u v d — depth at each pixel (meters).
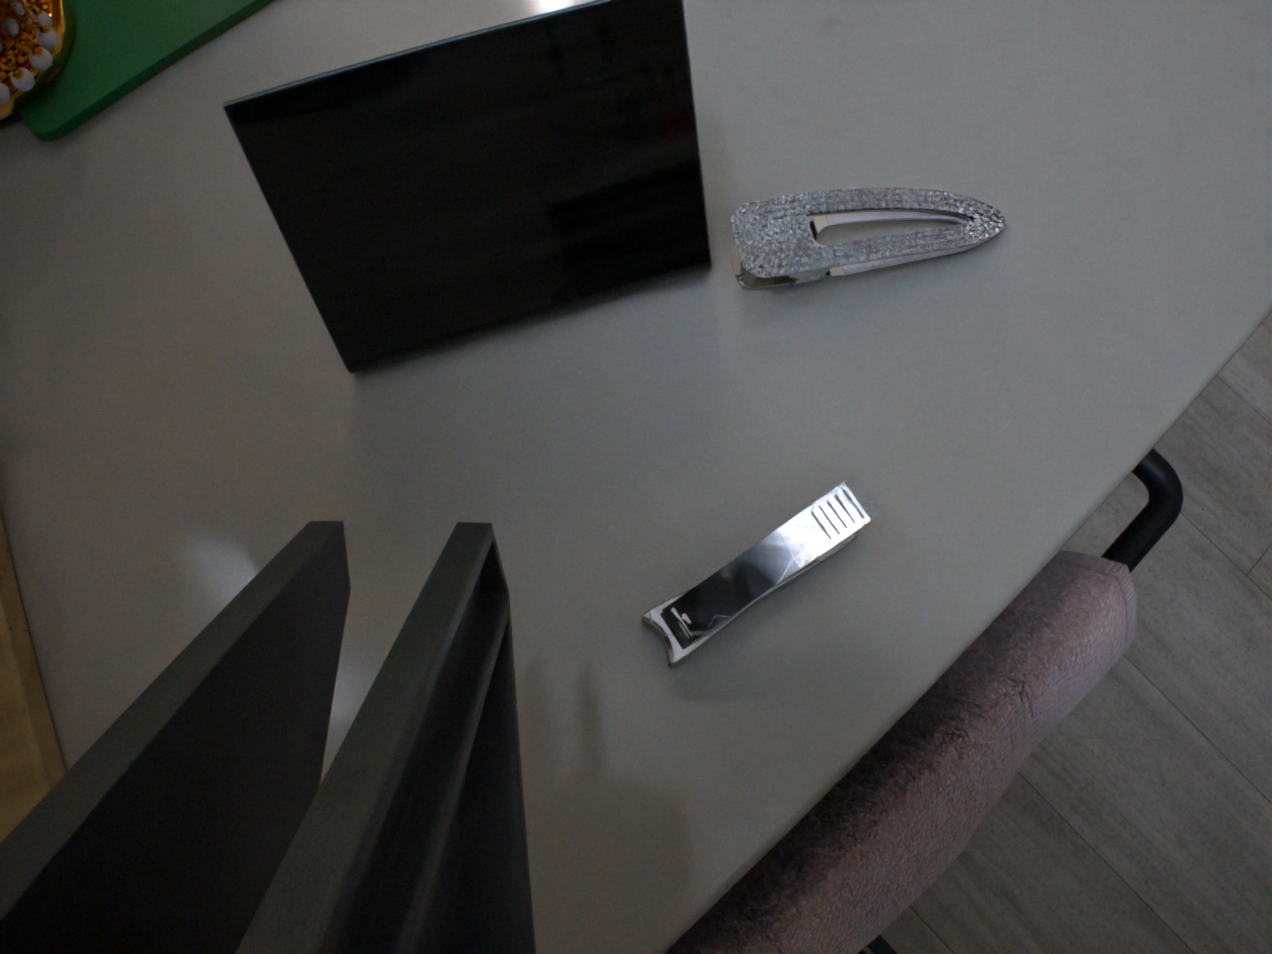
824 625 0.208
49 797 0.055
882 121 0.252
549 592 0.211
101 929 0.054
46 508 0.220
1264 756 0.899
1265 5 0.267
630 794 0.197
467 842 0.094
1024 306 0.233
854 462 0.220
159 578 0.214
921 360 0.228
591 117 0.193
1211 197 0.243
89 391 0.230
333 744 0.201
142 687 0.206
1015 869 0.873
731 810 0.196
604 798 0.197
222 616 0.082
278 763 0.086
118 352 0.233
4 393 0.230
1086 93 0.255
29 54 0.230
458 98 0.183
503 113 0.187
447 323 0.220
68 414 0.228
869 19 0.264
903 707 0.202
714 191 0.245
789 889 0.285
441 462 0.222
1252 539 0.972
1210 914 0.852
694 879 0.191
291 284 0.238
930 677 0.204
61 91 0.257
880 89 0.255
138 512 0.219
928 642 0.206
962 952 0.850
